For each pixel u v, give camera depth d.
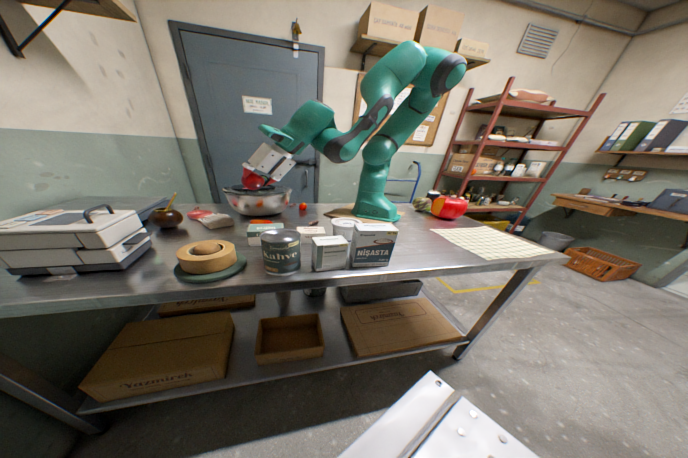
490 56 1.832
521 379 1.073
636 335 1.398
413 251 0.676
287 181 2.070
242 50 1.477
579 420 0.918
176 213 0.713
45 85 0.735
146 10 1.294
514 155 2.472
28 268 0.440
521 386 1.040
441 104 1.961
